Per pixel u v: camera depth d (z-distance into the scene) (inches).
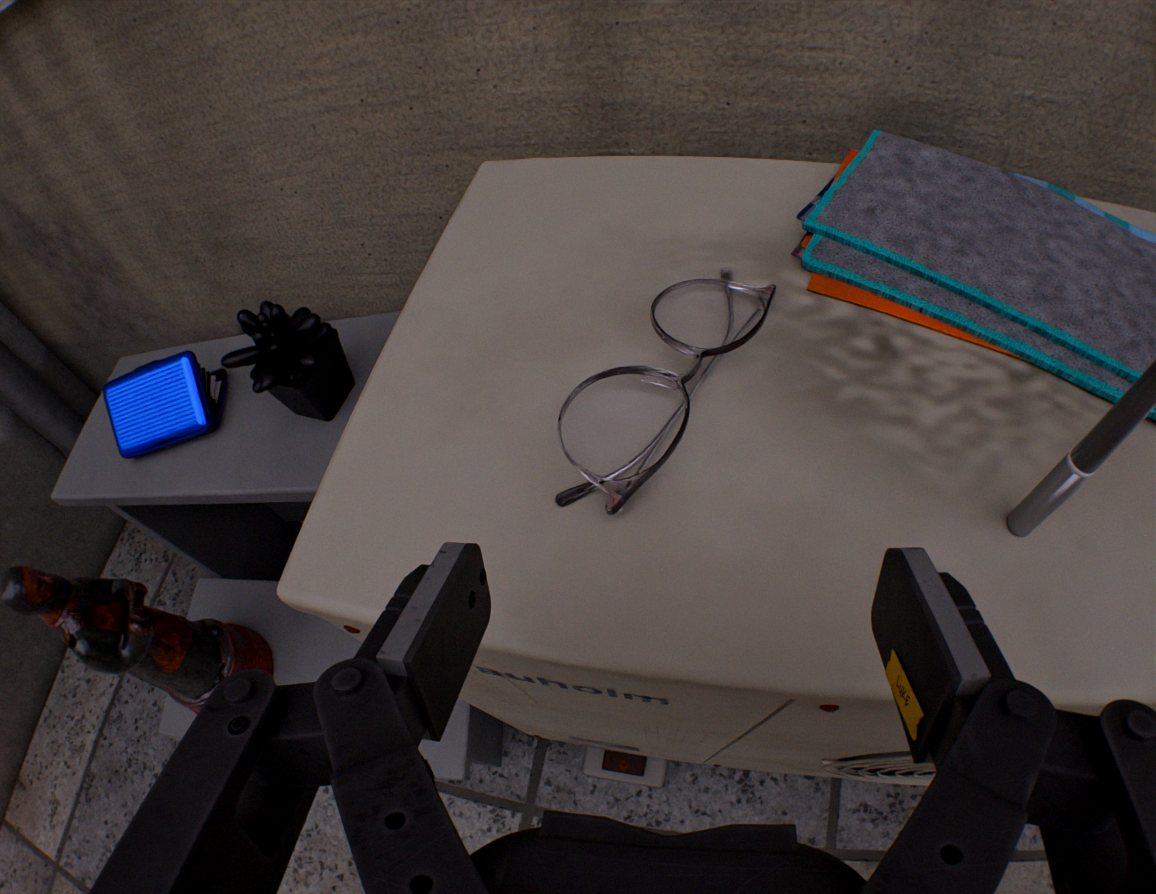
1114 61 9.48
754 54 12.71
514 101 15.29
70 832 28.09
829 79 12.71
